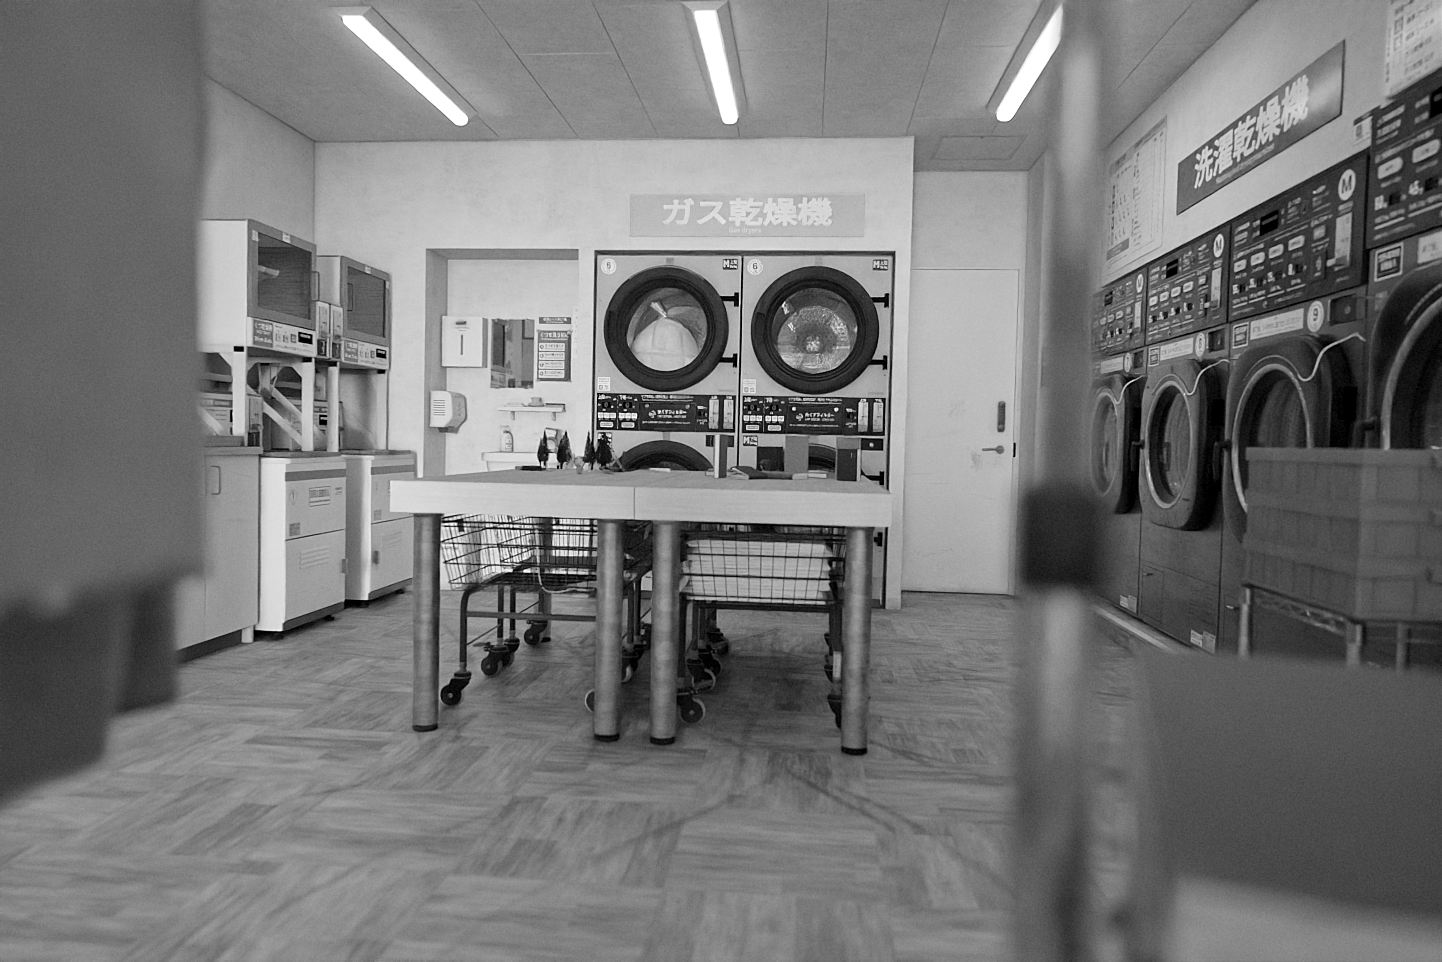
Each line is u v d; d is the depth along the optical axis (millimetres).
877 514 2802
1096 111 373
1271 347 3220
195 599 3793
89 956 1699
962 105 4831
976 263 5979
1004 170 5940
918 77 4474
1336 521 1958
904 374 5376
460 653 3283
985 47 4120
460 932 1808
